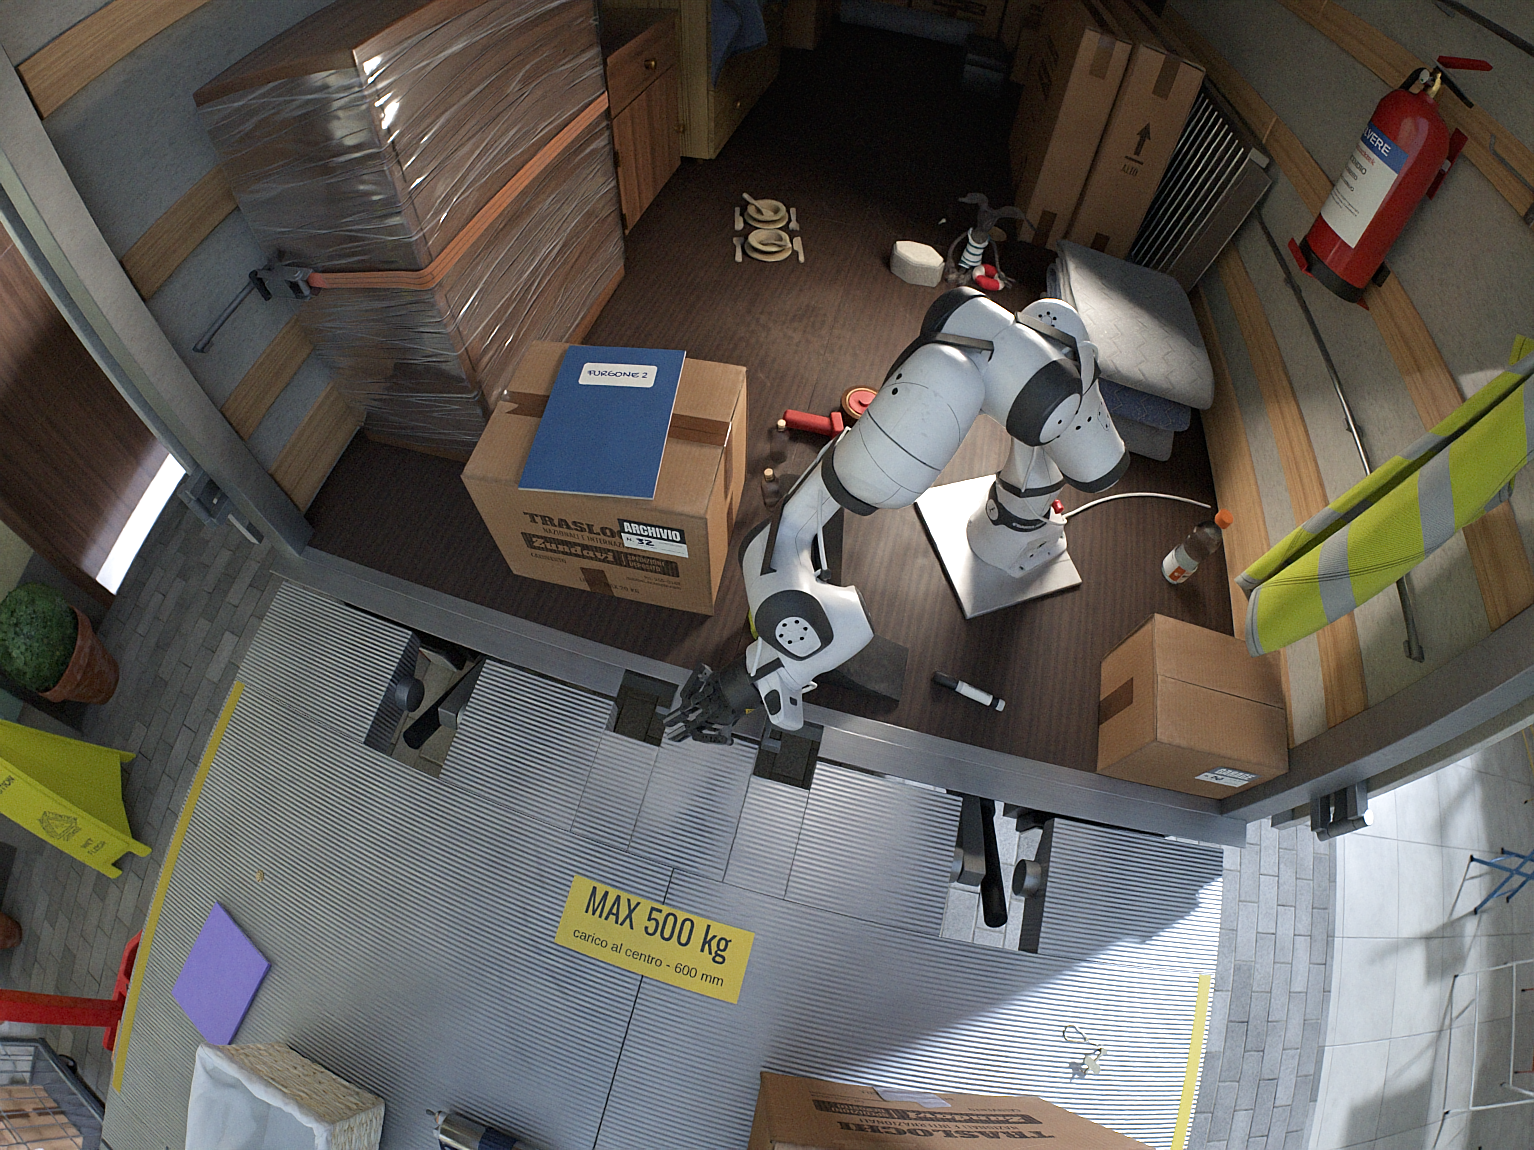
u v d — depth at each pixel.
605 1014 0.840
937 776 1.036
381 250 0.825
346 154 0.676
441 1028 0.803
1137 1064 0.801
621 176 1.469
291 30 0.663
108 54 0.409
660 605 1.161
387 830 0.942
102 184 0.516
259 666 1.056
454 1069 0.774
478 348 1.054
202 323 0.821
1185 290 1.460
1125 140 1.388
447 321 0.949
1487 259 0.498
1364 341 0.834
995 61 2.285
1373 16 0.635
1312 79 0.908
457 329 0.982
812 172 1.917
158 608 1.994
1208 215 1.345
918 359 0.645
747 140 2.020
